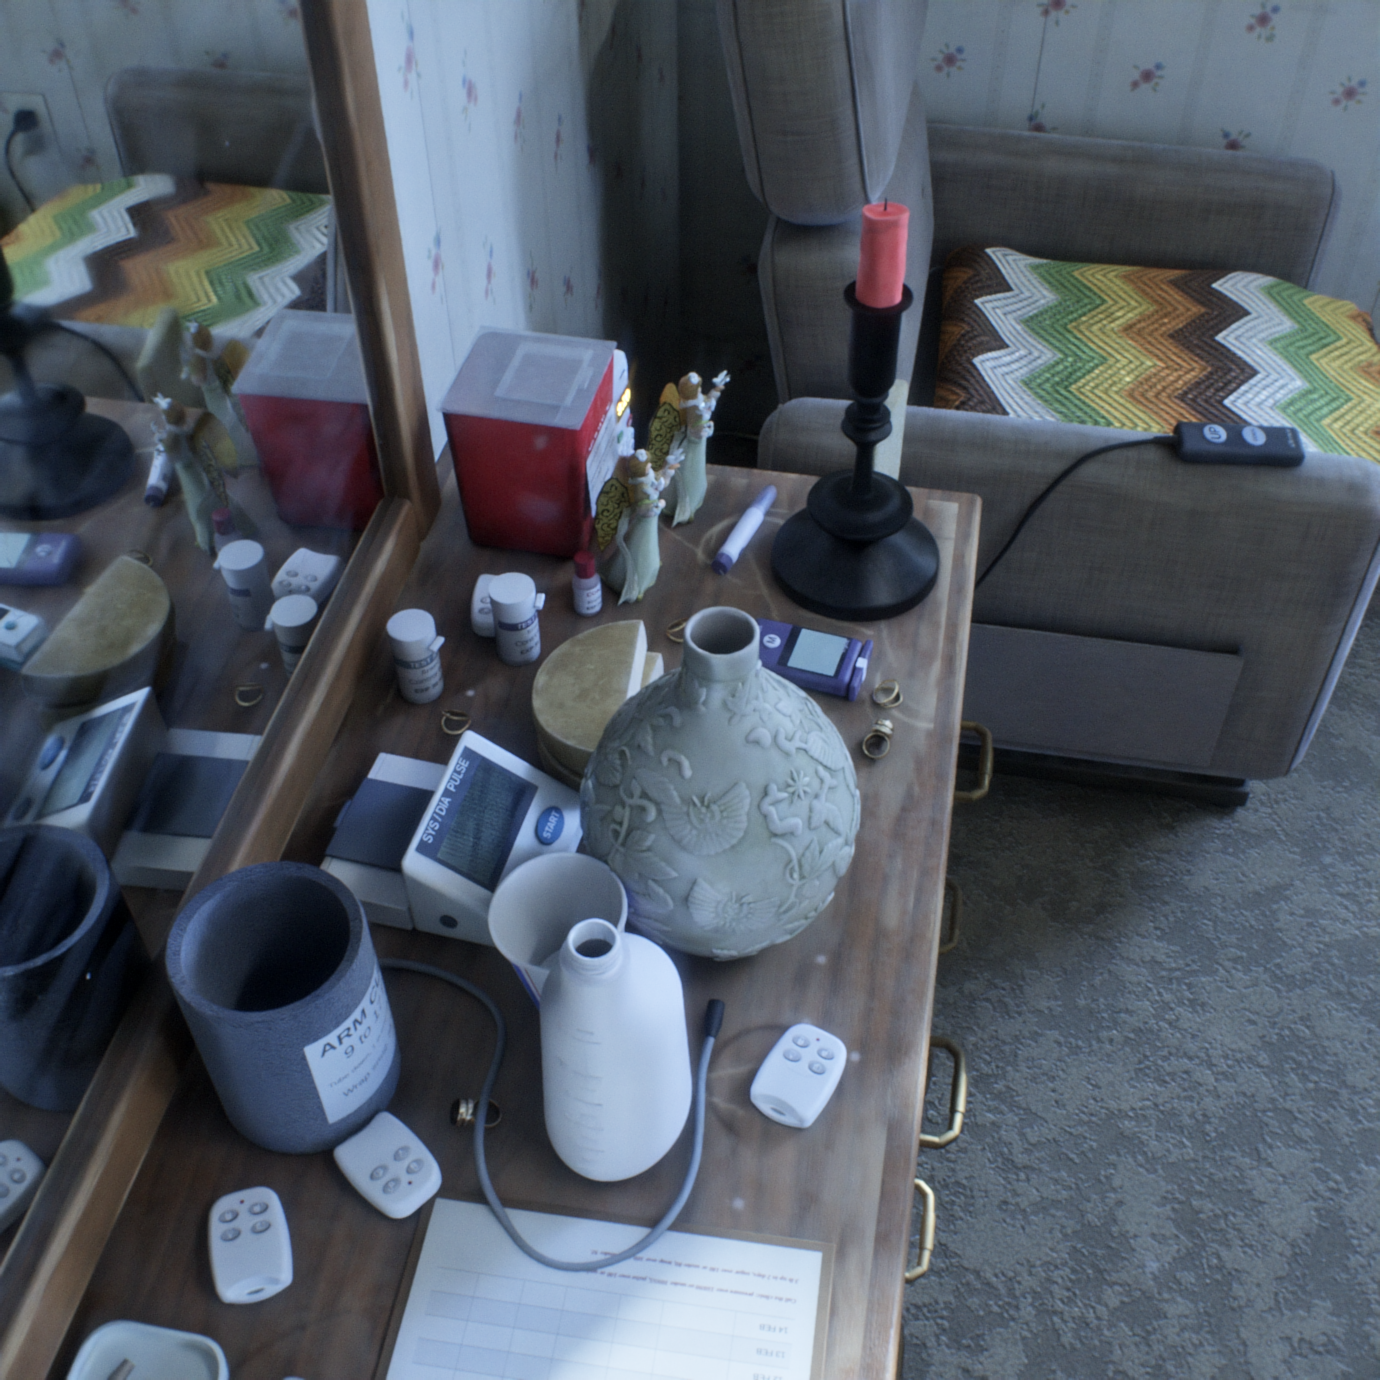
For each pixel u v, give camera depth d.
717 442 2.678
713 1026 0.966
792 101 1.537
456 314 1.410
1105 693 1.830
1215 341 1.990
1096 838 2.093
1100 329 1.987
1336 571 1.684
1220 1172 1.767
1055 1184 1.759
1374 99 2.112
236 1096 0.881
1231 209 2.093
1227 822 2.109
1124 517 1.684
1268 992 1.927
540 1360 0.834
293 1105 0.878
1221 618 1.752
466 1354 0.836
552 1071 0.851
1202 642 1.782
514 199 1.541
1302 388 1.918
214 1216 0.879
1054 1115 1.817
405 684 1.153
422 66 1.241
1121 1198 1.747
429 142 1.280
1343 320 2.068
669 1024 0.835
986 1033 1.892
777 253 1.711
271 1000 0.964
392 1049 0.928
